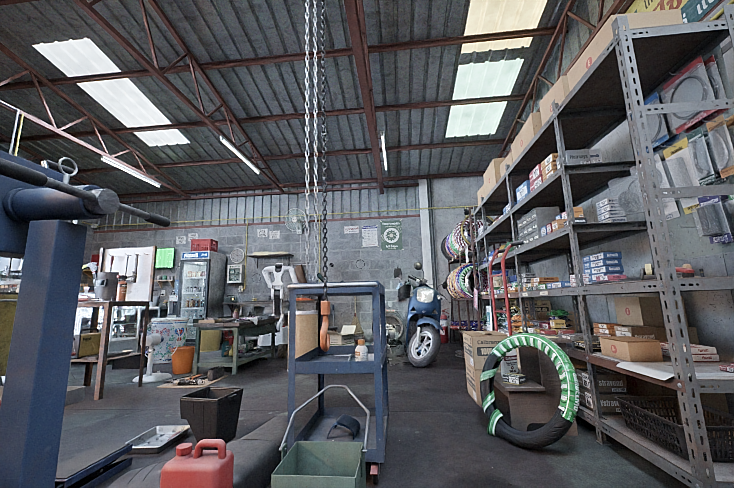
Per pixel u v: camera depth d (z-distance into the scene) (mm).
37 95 4603
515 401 1797
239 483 1176
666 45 1468
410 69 4262
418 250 6382
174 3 3445
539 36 3819
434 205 6504
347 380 3132
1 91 4532
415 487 1293
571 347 1928
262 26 3703
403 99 4716
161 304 6753
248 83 4430
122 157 5987
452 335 6048
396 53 4041
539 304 3975
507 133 5429
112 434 1923
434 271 6252
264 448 1397
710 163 1406
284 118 4948
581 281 1803
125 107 4841
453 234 4826
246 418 2140
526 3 3471
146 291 3293
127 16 3570
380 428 1322
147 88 4519
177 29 3734
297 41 3868
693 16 2082
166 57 4073
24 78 4356
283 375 3428
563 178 1891
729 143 1320
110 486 1328
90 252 7115
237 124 4995
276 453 1429
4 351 3166
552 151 2496
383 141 4783
